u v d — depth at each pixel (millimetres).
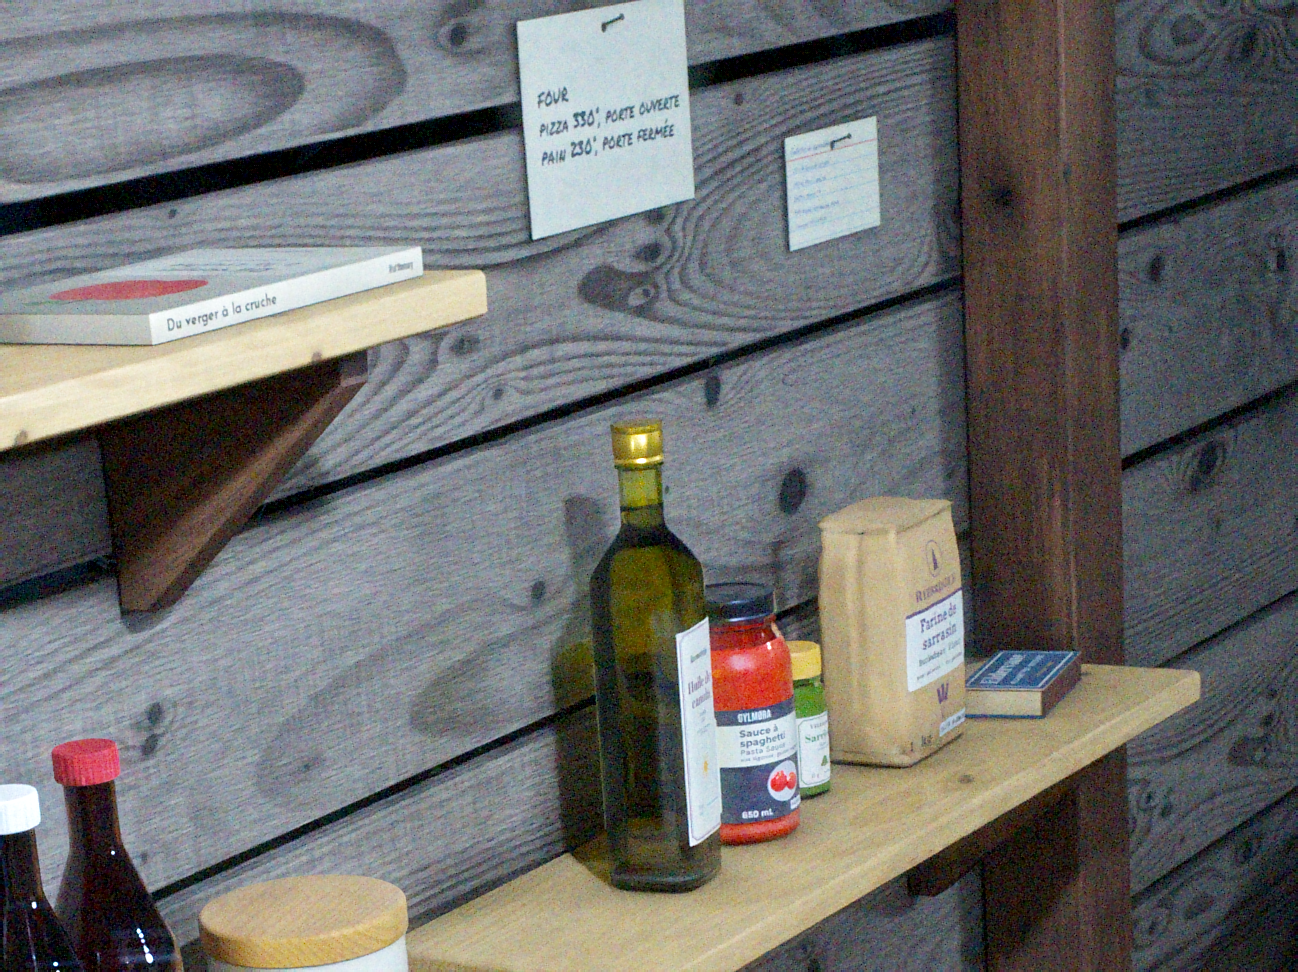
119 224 1779
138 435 1762
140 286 1648
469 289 1695
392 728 2020
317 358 1604
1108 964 2664
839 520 2268
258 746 1919
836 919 2490
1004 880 2652
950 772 2273
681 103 2190
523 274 2078
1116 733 2366
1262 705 3078
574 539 2155
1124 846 2662
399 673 2020
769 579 2355
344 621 1970
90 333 1567
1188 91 2806
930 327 2502
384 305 1640
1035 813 2483
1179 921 2987
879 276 2431
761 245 2297
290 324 1586
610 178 2134
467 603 2068
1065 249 2468
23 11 1704
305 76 1888
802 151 2318
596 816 2213
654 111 2166
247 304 1596
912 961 2593
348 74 1918
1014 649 2586
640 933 2002
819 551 2407
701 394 2258
